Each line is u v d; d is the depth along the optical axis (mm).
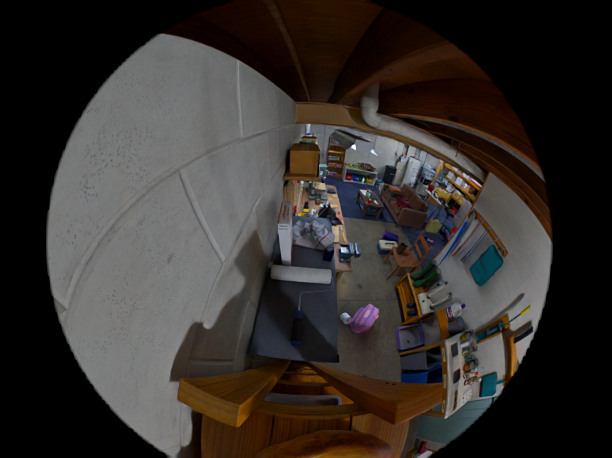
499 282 440
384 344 1485
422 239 1767
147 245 100
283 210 510
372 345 1501
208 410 69
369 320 1397
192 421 68
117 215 61
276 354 385
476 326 579
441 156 903
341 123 957
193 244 181
